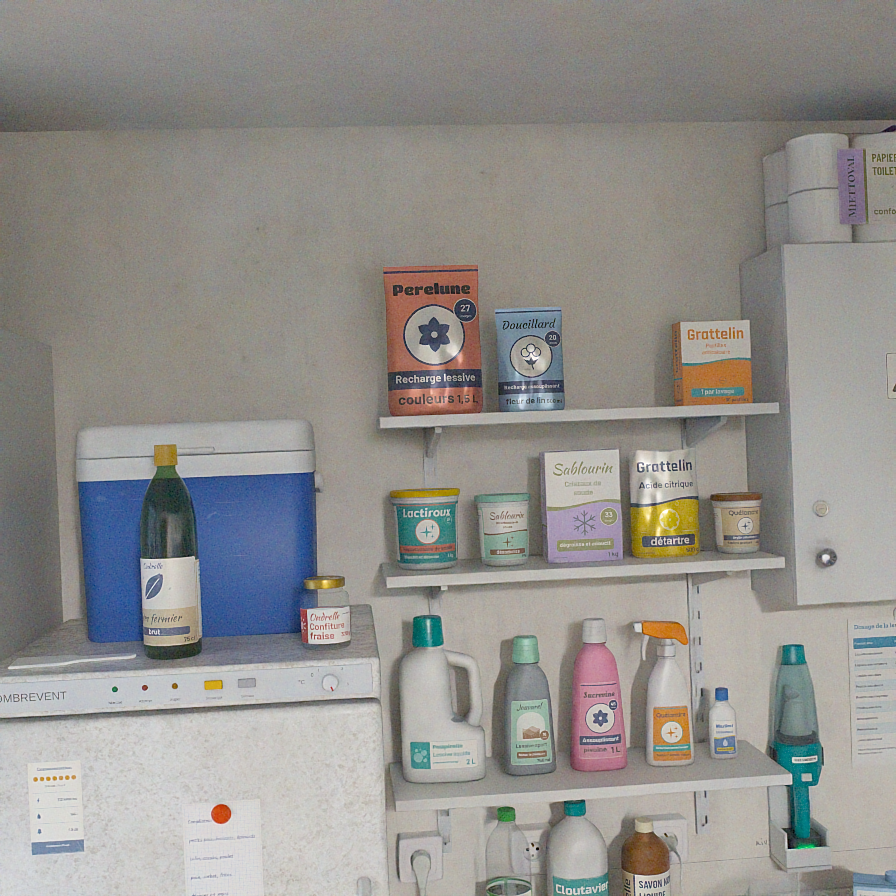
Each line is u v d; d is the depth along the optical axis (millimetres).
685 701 2068
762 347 2133
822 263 2019
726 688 2105
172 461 1638
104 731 1544
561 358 2065
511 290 2201
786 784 1994
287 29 1654
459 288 2046
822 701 2261
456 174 2191
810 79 1986
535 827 2183
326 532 2170
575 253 2212
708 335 2024
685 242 2232
